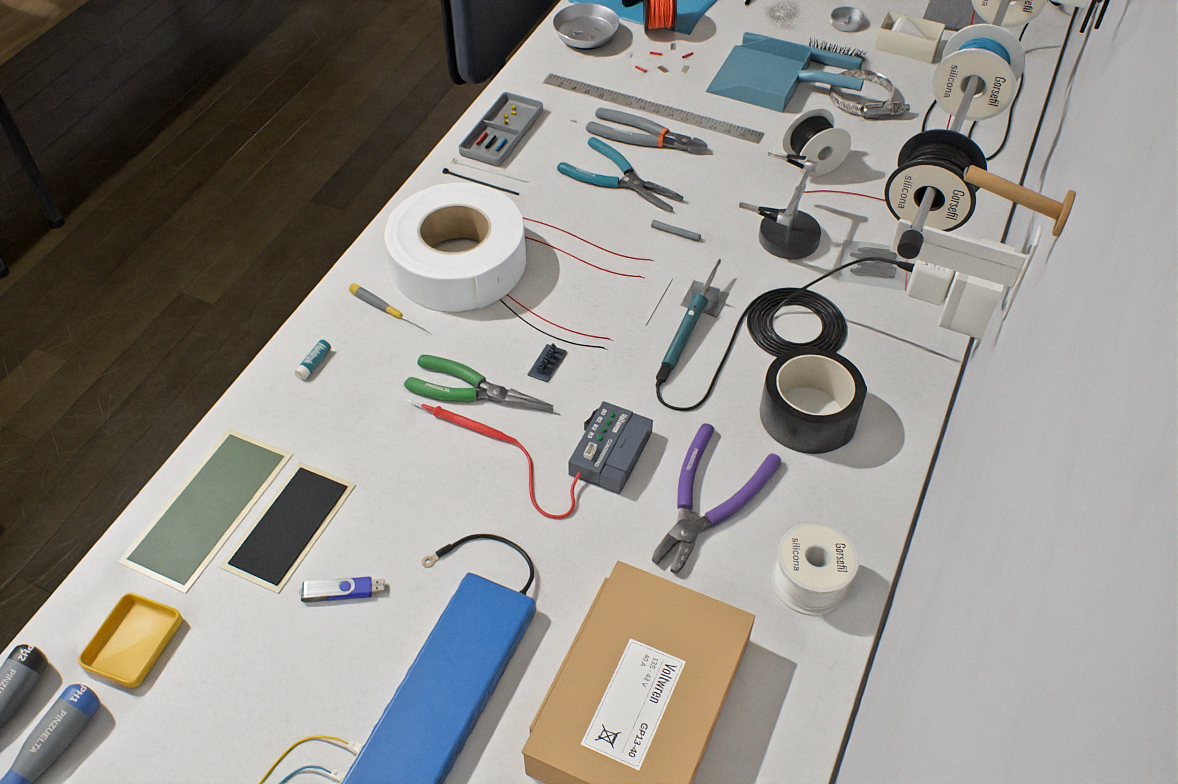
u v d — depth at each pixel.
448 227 1.278
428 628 0.981
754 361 1.180
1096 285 0.425
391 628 0.981
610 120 1.437
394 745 0.891
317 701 0.937
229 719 0.927
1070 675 0.248
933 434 1.120
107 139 2.579
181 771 0.899
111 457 2.003
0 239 2.364
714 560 1.026
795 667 0.959
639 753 0.861
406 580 1.011
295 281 2.288
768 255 1.283
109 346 2.172
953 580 0.559
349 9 2.928
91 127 2.607
